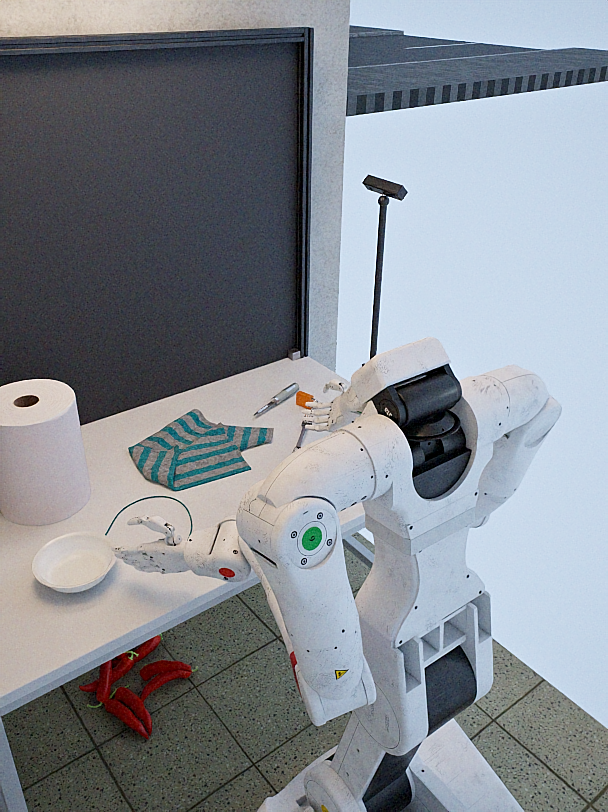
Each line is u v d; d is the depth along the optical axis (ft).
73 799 6.107
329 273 7.658
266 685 7.076
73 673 4.333
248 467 5.854
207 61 5.713
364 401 3.288
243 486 5.663
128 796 6.132
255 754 6.465
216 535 4.308
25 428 4.838
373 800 4.633
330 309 7.883
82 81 5.217
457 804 4.612
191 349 6.748
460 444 3.418
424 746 5.183
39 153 5.240
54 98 5.151
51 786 6.200
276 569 2.903
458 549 3.557
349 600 3.021
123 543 5.090
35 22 5.016
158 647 7.447
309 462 2.944
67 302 5.827
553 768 6.405
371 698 3.263
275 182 6.553
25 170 5.230
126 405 6.569
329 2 6.360
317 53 6.490
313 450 2.995
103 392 6.369
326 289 7.725
